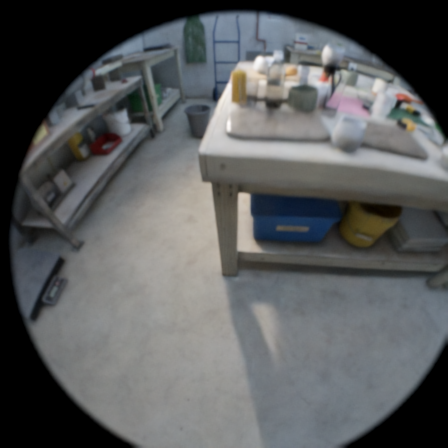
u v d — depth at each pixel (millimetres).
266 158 533
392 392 791
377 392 801
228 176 587
